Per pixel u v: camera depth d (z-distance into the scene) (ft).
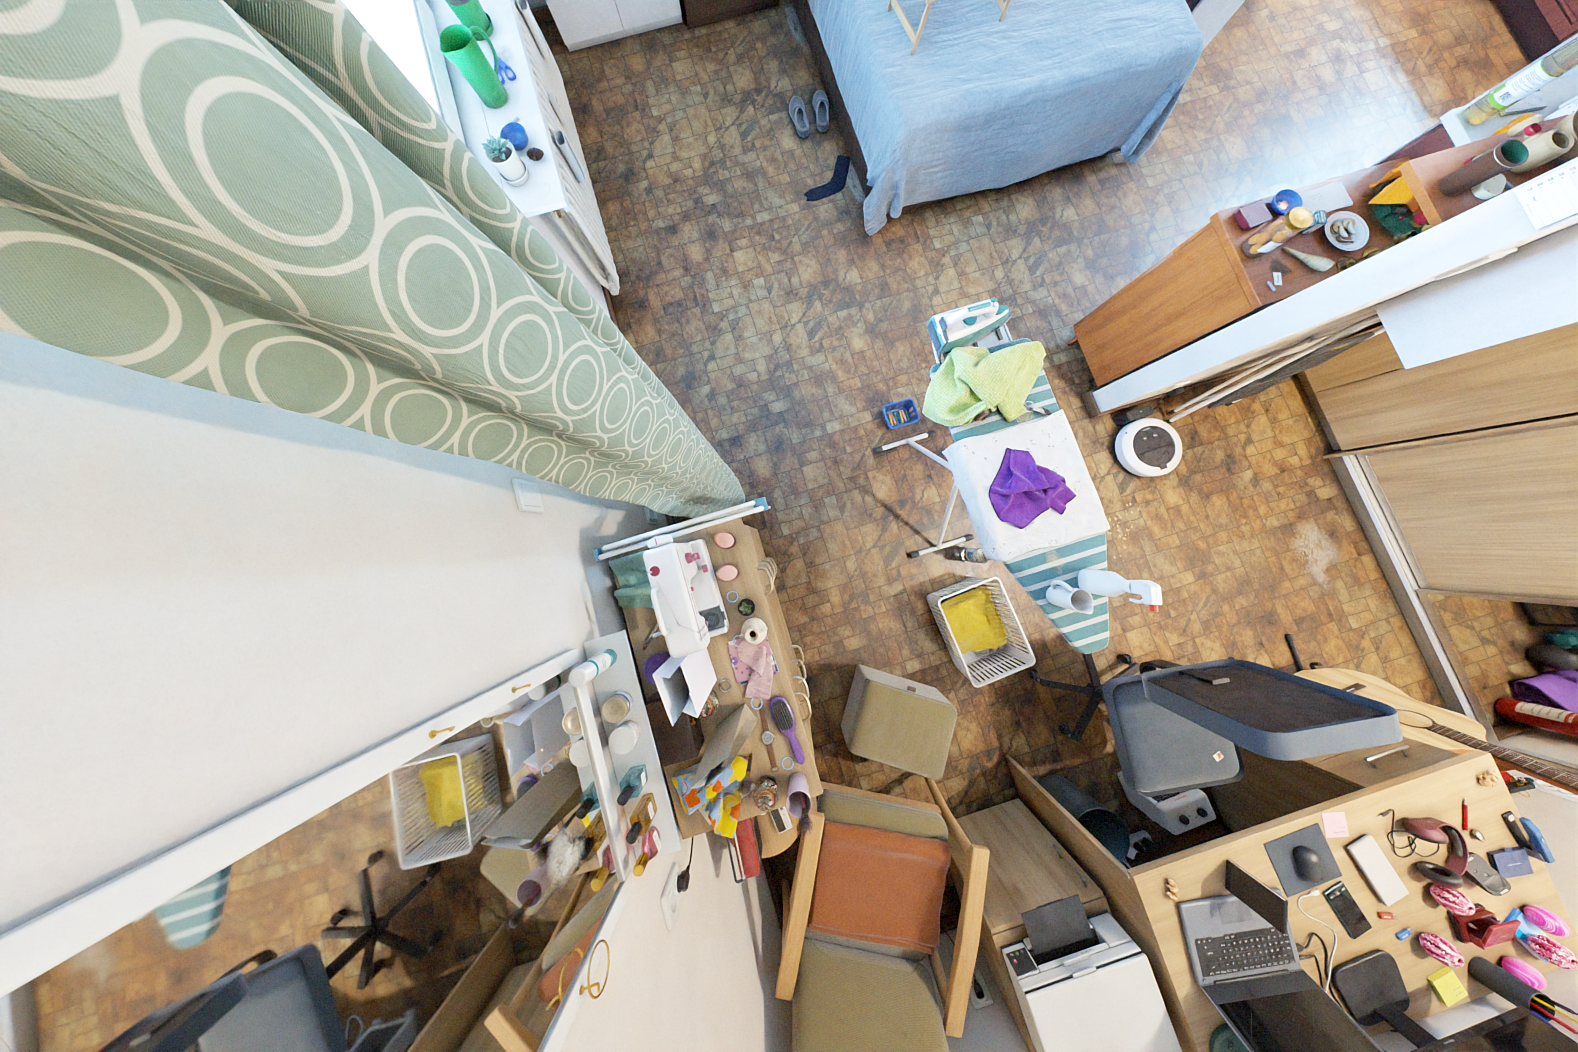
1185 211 7.448
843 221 7.442
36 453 1.045
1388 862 3.930
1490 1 7.949
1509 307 3.302
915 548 6.754
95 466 1.131
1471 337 3.511
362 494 1.843
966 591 6.470
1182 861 3.989
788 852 6.227
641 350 7.166
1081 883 4.649
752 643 3.740
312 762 1.390
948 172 6.652
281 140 0.637
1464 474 5.639
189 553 1.256
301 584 1.514
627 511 5.023
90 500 1.105
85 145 0.494
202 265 0.656
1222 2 6.987
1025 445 3.931
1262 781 5.323
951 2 5.985
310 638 1.491
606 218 7.461
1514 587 5.522
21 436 1.031
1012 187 7.513
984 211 7.458
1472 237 3.089
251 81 0.600
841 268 7.335
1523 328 3.271
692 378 7.104
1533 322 3.223
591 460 2.169
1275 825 4.040
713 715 3.814
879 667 6.537
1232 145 7.601
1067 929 4.306
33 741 0.926
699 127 7.673
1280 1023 3.531
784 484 6.884
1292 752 3.344
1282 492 6.847
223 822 1.161
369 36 0.928
